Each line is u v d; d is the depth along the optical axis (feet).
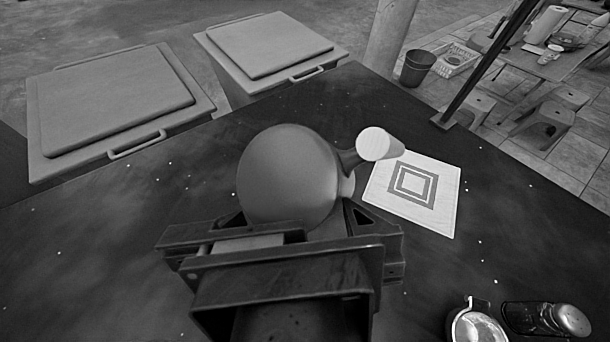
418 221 1.523
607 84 7.610
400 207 1.582
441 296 1.263
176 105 2.220
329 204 0.479
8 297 1.224
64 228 1.454
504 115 6.571
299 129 0.516
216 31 3.167
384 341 1.139
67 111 2.121
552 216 1.567
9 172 2.229
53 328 1.148
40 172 1.797
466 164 1.827
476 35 8.708
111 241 1.410
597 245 1.452
